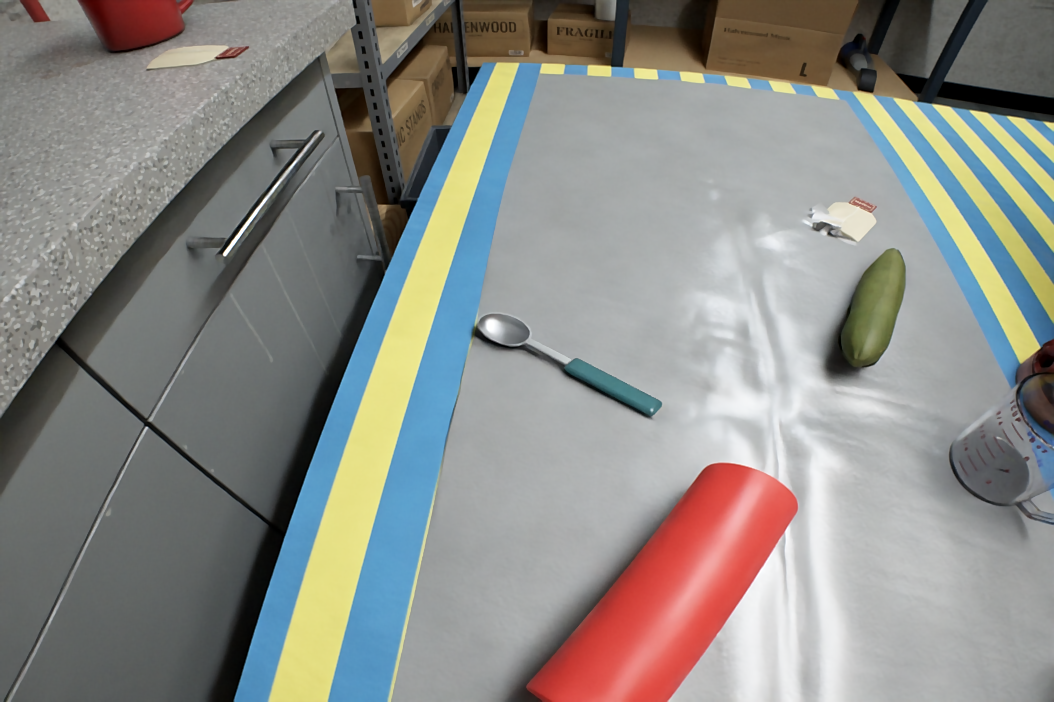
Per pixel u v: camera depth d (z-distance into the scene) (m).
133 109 0.349
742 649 0.272
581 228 0.493
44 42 0.489
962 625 0.270
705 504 0.278
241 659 0.538
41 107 0.370
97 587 0.342
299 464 0.665
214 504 0.491
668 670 0.226
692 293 0.439
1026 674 0.250
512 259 0.468
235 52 0.402
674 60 2.006
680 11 2.238
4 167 0.310
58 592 0.307
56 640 0.303
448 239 0.488
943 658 0.259
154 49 0.435
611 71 0.718
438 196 0.529
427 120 1.615
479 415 0.370
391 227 1.307
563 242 0.481
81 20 0.534
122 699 0.359
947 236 0.492
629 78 0.701
